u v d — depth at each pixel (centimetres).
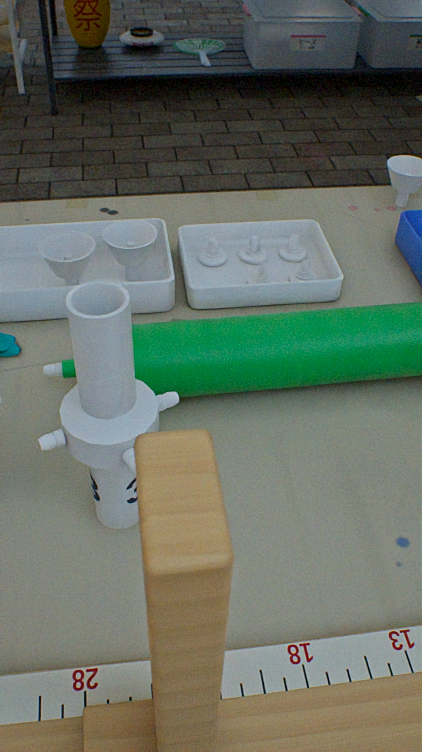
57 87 265.1
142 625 34.5
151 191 206.8
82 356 30.0
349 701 30.7
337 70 252.4
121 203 64.3
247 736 29.5
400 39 249.0
